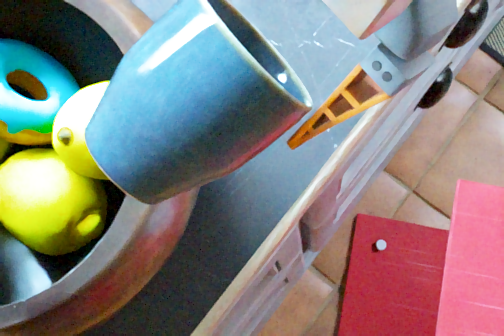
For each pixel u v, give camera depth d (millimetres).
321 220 1136
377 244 1619
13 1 743
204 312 735
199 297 738
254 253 747
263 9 805
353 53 793
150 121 379
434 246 1627
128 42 659
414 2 356
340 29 799
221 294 739
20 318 608
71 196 670
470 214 814
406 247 1627
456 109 1708
